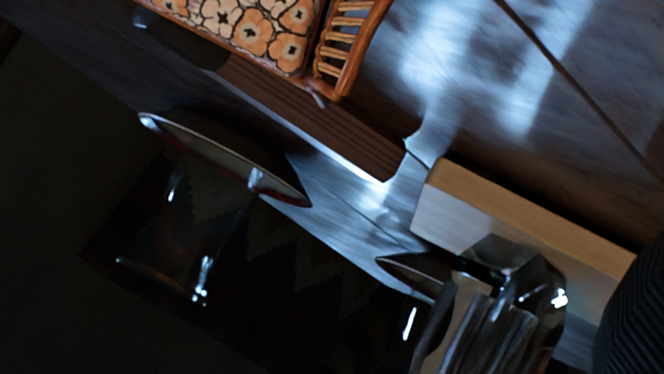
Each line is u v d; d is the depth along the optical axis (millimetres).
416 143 699
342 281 2890
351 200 966
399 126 682
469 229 725
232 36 389
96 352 2698
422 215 754
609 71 458
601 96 486
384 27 537
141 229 2543
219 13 387
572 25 435
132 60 872
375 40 560
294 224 2744
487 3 454
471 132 624
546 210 664
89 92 2508
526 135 583
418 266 970
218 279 2673
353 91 661
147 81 918
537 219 664
